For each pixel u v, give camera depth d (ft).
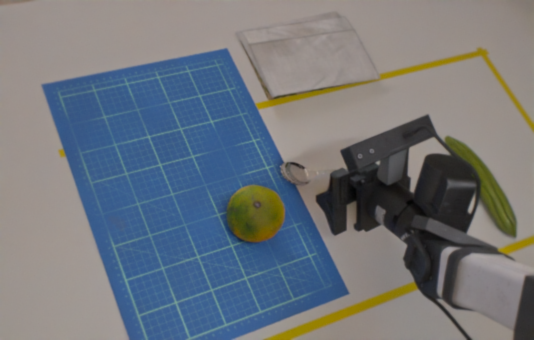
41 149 2.880
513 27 4.034
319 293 2.831
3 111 2.931
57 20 3.255
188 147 3.049
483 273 1.960
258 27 3.524
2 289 2.541
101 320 2.569
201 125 3.127
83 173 2.859
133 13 3.390
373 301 2.880
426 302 2.939
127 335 2.563
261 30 3.507
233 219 2.754
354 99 3.443
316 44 3.525
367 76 3.497
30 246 2.651
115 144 2.968
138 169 2.931
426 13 3.914
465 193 2.288
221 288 2.739
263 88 3.324
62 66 3.124
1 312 2.497
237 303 2.723
